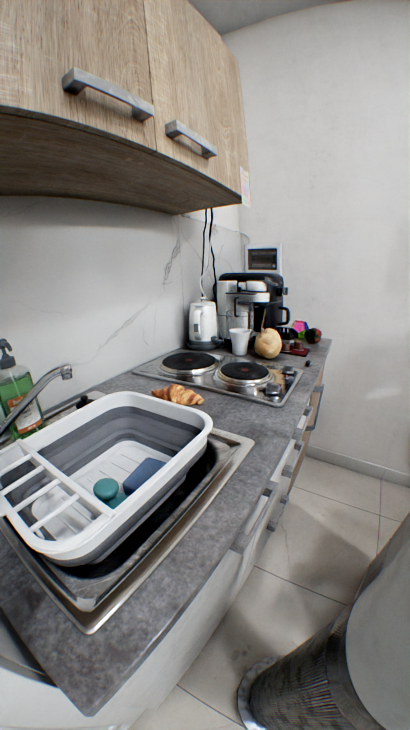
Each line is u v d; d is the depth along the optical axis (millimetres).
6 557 284
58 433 496
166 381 771
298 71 616
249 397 622
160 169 437
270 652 692
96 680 165
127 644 198
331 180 876
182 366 809
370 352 1153
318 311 1249
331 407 1426
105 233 658
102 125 260
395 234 822
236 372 735
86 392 749
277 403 585
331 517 1192
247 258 1345
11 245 471
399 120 518
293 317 1355
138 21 186
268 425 524
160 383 762
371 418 1281
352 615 232
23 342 572
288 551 1070
